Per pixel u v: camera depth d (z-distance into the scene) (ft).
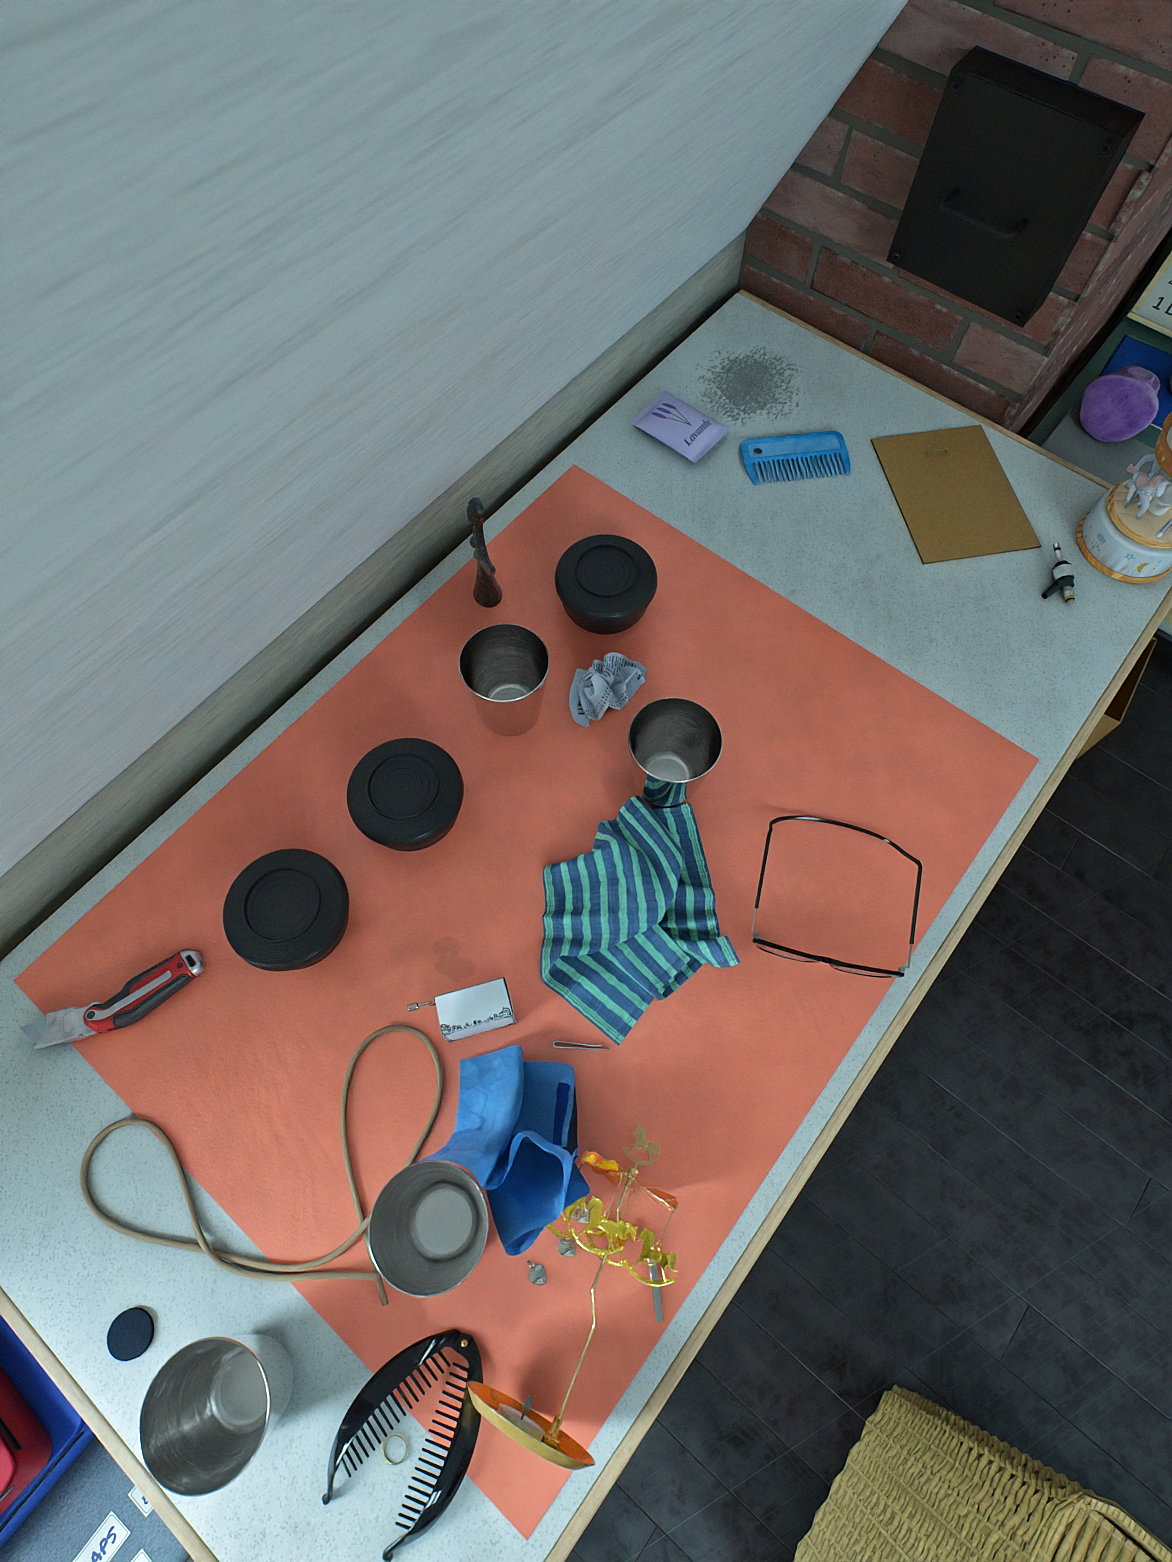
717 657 3.200
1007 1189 5.044
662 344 3.905
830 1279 4.848
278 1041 2.615
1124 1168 5.093
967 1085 5.287
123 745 2.513
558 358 2.992
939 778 2.993
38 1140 2.499
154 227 0.950
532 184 1.658
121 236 0.921
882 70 3.103
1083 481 3.570
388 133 1.156
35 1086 2.561
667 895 2.708
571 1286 2.346
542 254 2.017
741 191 3.200
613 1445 2.200
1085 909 5.760
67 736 2.061
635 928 2.689
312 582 2.751
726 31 1.826
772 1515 4.405
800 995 2.678
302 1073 2.576
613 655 3.103
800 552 3.410
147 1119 2.521
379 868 2.849
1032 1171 5.085
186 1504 2.147
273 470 1.764
